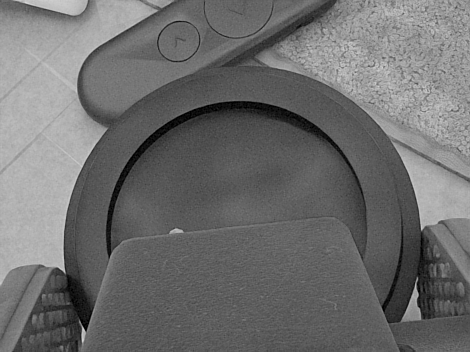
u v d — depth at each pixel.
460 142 0.327
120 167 0.172
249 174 0.176
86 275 0.165
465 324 0.112
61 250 0.337
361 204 0.171
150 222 0.175
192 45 0.340
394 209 0.162
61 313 0.165
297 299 0.080
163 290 0.085
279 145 0.177
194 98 0.175
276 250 0.092
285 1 0.338
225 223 0.173
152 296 0.084
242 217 0.173
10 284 0.157
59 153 0.351
